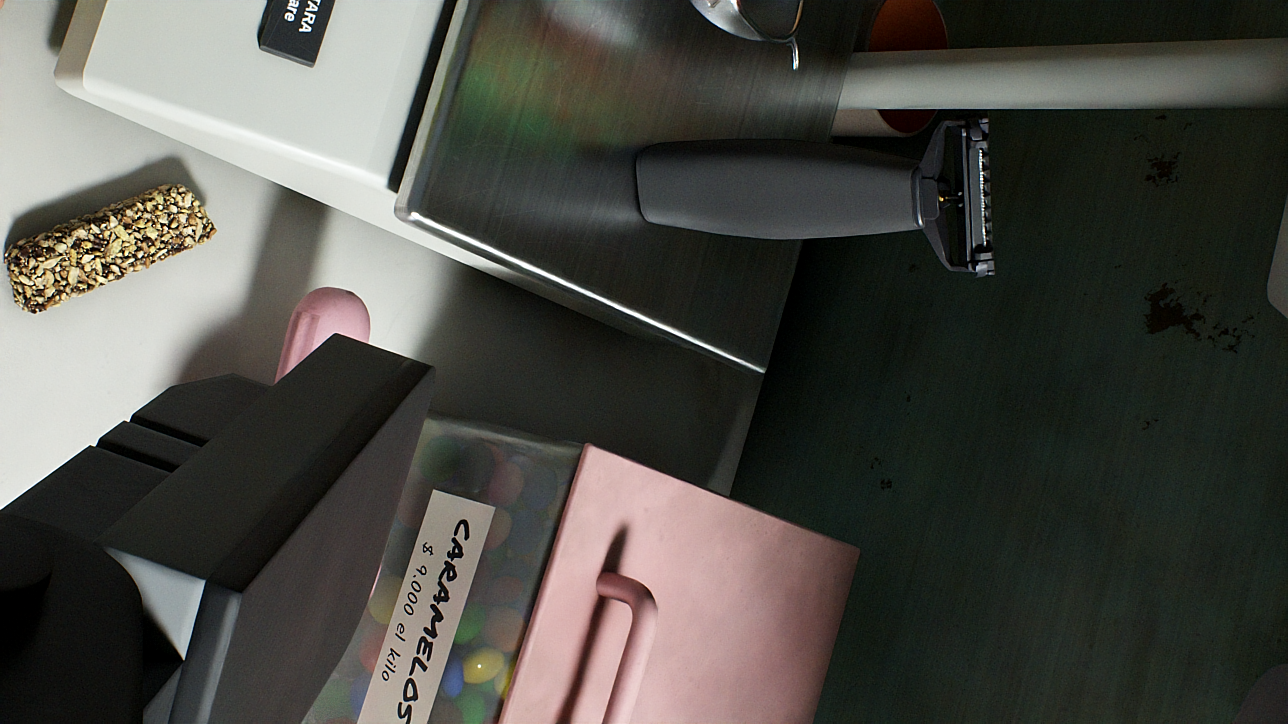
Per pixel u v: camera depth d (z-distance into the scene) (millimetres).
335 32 512
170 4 496
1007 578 708
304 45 505
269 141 505
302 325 544
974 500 733
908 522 753
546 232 553
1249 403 659
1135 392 695
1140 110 741
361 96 514
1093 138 753
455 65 515
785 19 596
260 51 504
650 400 763
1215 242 693
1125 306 713
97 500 71
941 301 782
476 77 520
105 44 490
